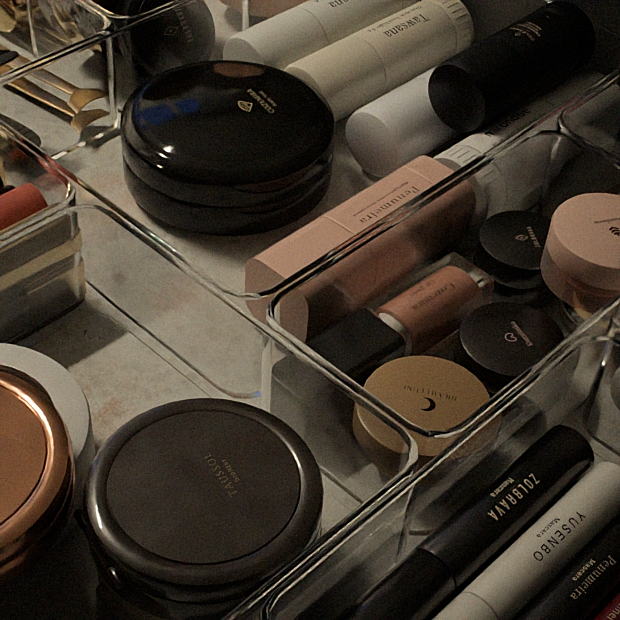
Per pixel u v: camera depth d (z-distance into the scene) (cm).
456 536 34.1
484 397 37.2
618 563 34.3
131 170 45.5
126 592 31.3
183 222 45.0
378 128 46.9
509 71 46.3
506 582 33.4
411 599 32.6
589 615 33.6
